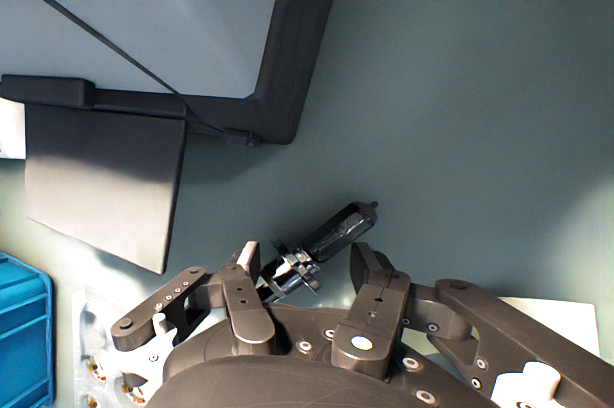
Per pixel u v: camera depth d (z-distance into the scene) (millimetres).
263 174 180
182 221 218
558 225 121
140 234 144
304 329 86
